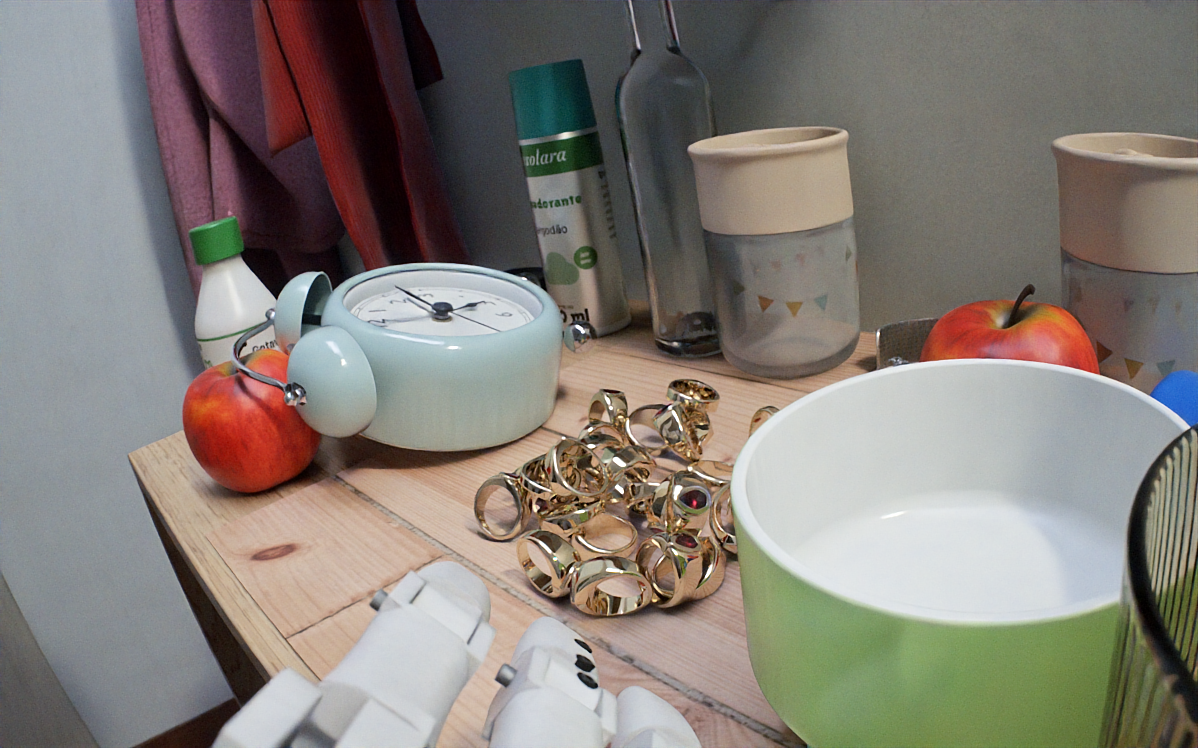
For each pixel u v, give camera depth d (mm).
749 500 146
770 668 130
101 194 1007
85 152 978
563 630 130
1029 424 164
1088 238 224
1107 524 149
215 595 281
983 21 299
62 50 920
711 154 336
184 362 1133
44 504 1007
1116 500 145
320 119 623
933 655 97
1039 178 307
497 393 340
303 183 813
